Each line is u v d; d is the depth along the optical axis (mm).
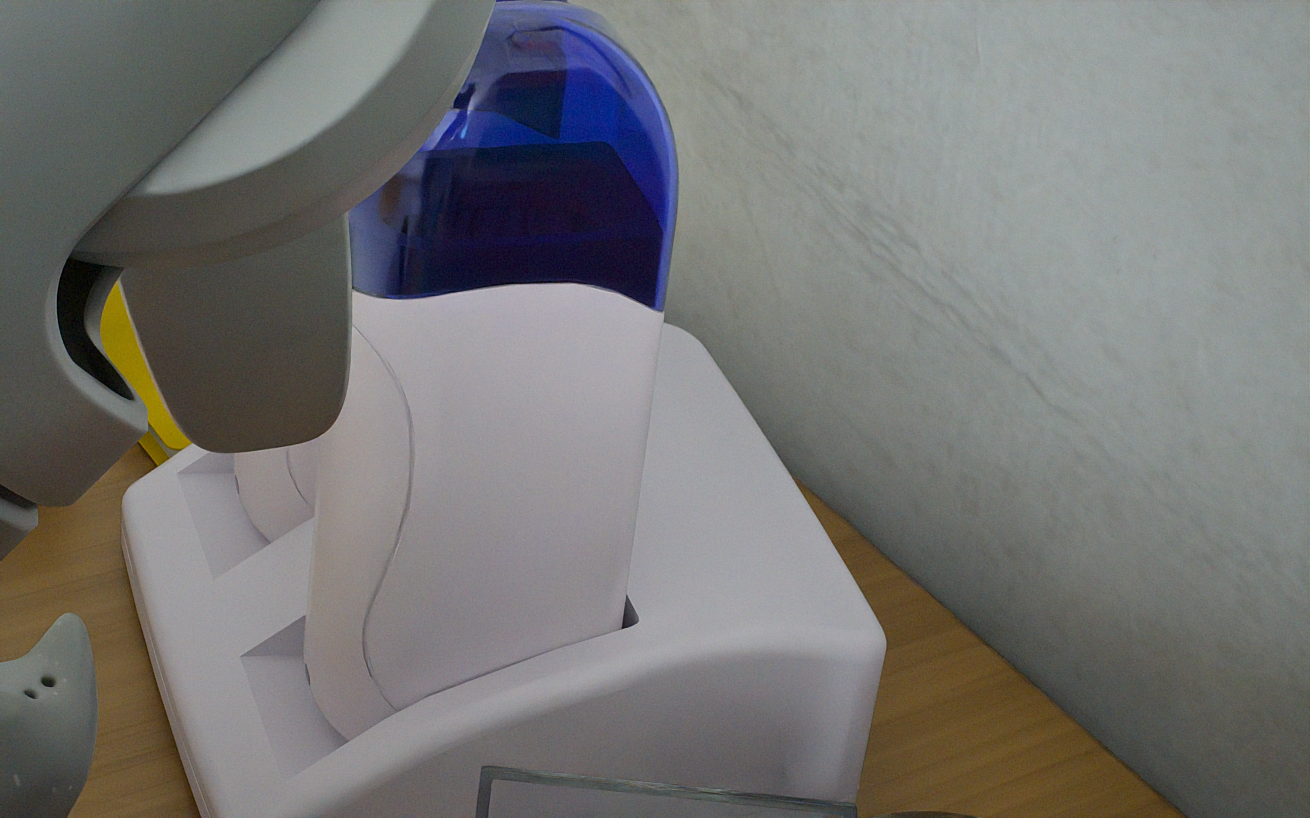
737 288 880
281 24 205
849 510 858
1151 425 740
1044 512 784
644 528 706
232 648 710
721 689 678
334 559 657
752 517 719
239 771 680
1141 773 775
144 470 815
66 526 789
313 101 209
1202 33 694
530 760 671
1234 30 685
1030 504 788
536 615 666
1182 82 703
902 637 788
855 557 817
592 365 632
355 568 653
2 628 750
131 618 759
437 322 614
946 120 780
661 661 669
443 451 633
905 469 831
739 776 696
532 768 673
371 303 614
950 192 786
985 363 790
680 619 677
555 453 643
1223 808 751
